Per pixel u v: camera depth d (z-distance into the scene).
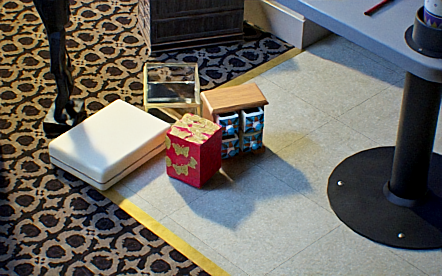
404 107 2.706
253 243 2.732
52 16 2.886
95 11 3.580
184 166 2.869
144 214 2.805
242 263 2.675
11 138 3.041
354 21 2.131
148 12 3.331
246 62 3.367
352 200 2.853
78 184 2.894
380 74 3.333
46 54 3.375
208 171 2.892
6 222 2.770
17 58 3.354
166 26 3.339
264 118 3.143
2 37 3.444
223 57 3.386
